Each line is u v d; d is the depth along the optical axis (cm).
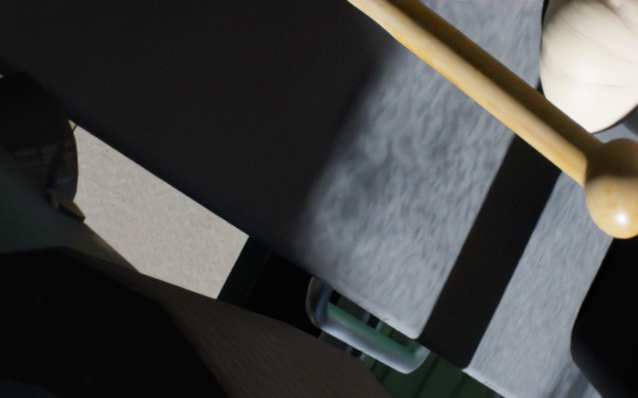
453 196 36.5
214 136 25.6
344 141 30.0
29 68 20.4
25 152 10.2
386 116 31.1
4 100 10.3
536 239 44.0
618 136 46.7
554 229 45.2
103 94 22.2
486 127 36.3
